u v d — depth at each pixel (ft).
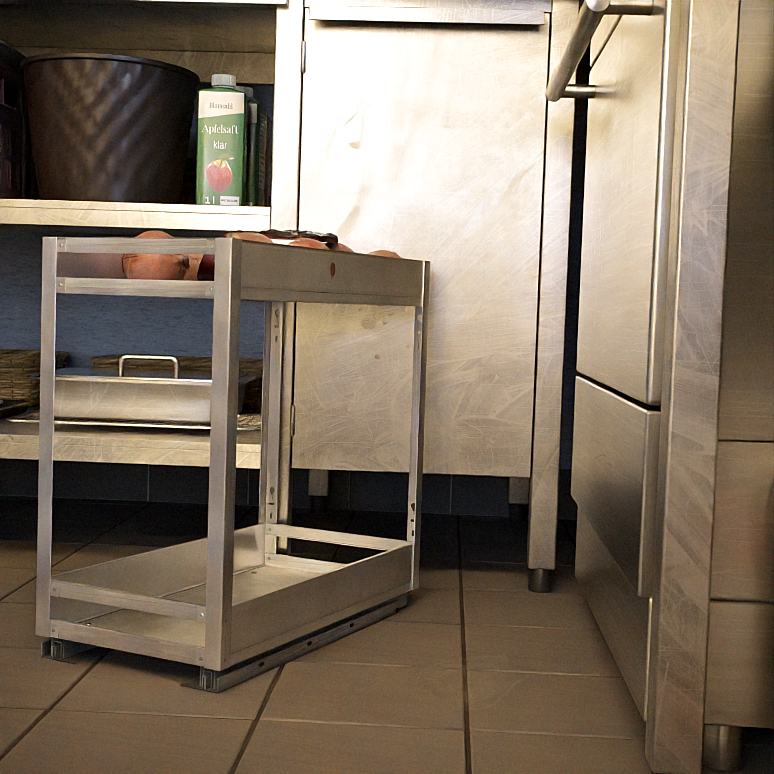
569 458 8.057
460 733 3.909
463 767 3.618
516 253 5.819
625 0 3.683
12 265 8.178
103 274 4.773
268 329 5.838
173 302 8.136
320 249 4.630
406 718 4.034
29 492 8.262
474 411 5.873
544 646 4.967
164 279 4.572
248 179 6.458
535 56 5.762
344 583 4.948
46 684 4.266
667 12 3.458
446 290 5.847
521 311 5.834
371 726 3.945
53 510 7.759
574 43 4.121
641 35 3.883
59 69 6.078
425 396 5.881
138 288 4.303
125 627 4.693
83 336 8.181
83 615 4.786
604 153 4.727
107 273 4.793
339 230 5.857
